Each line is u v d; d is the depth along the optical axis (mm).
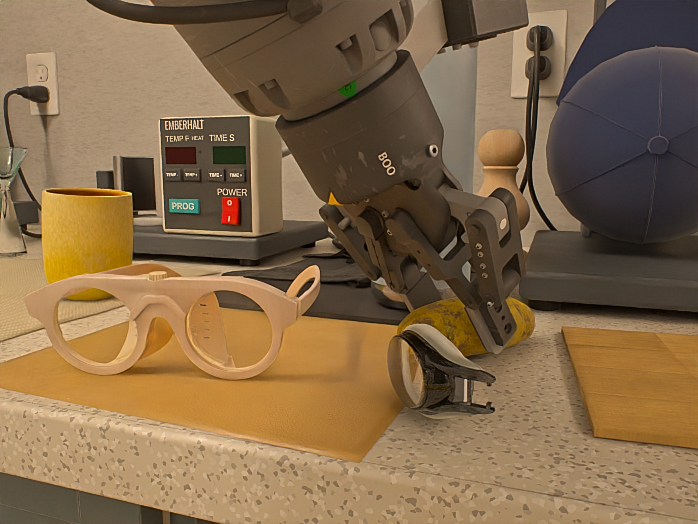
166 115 1032
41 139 1134
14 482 335
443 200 281
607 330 400
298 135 271
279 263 703
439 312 342
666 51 492
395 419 269
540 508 203
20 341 388
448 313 341
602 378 309
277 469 237
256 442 246
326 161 273
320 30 228
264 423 264
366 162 268
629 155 481
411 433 255
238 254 667
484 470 224
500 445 244
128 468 264
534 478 218
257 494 242
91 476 272
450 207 283
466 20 296
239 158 648
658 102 472
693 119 465
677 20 547
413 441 248
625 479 218
